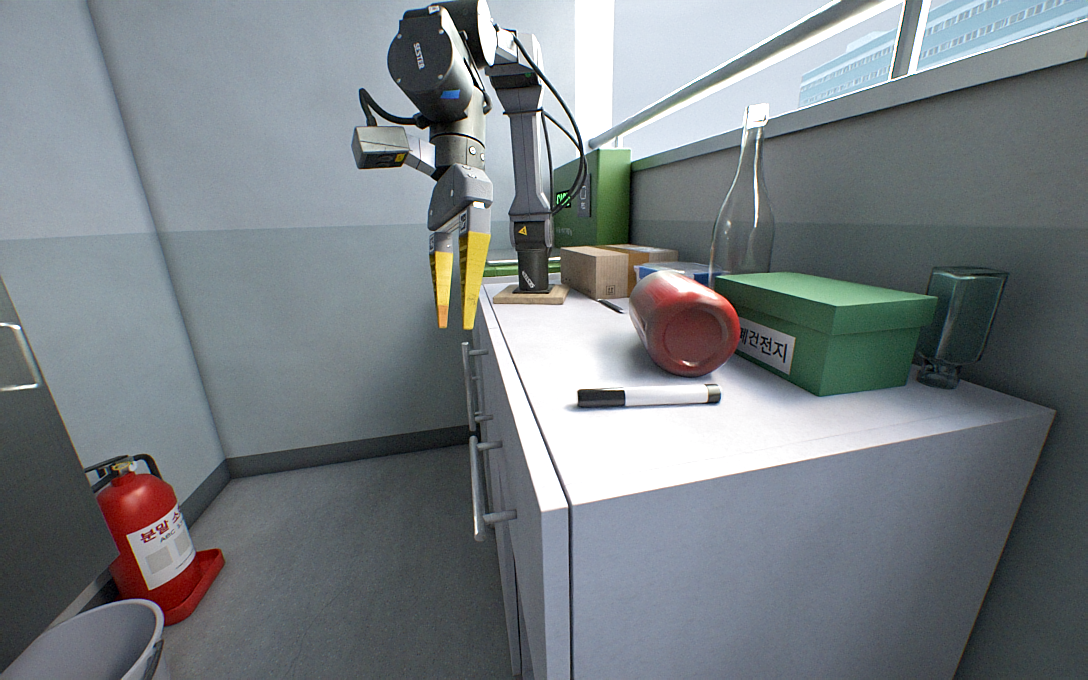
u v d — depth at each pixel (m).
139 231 1.220
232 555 1.205
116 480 0.947
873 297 0.348
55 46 1.006
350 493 1.462
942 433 0.294
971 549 0.349
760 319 0.418
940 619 0.370
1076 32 0.295
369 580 1.108
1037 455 0.332
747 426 0.310
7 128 0.880
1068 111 0.308
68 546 0.752
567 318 0.643
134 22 1.140
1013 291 0.348
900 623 0.355
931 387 0.366
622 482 0.250
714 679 0.313
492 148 1.452
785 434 0.297
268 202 1.337
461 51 0.344
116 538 0.932
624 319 0.627
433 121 0.366
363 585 1.094
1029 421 0.316
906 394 0.354
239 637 0.966
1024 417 0.313
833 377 0.350
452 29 0.324
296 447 1.589
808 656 0.335
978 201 0.366
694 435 0.300
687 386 0.347
